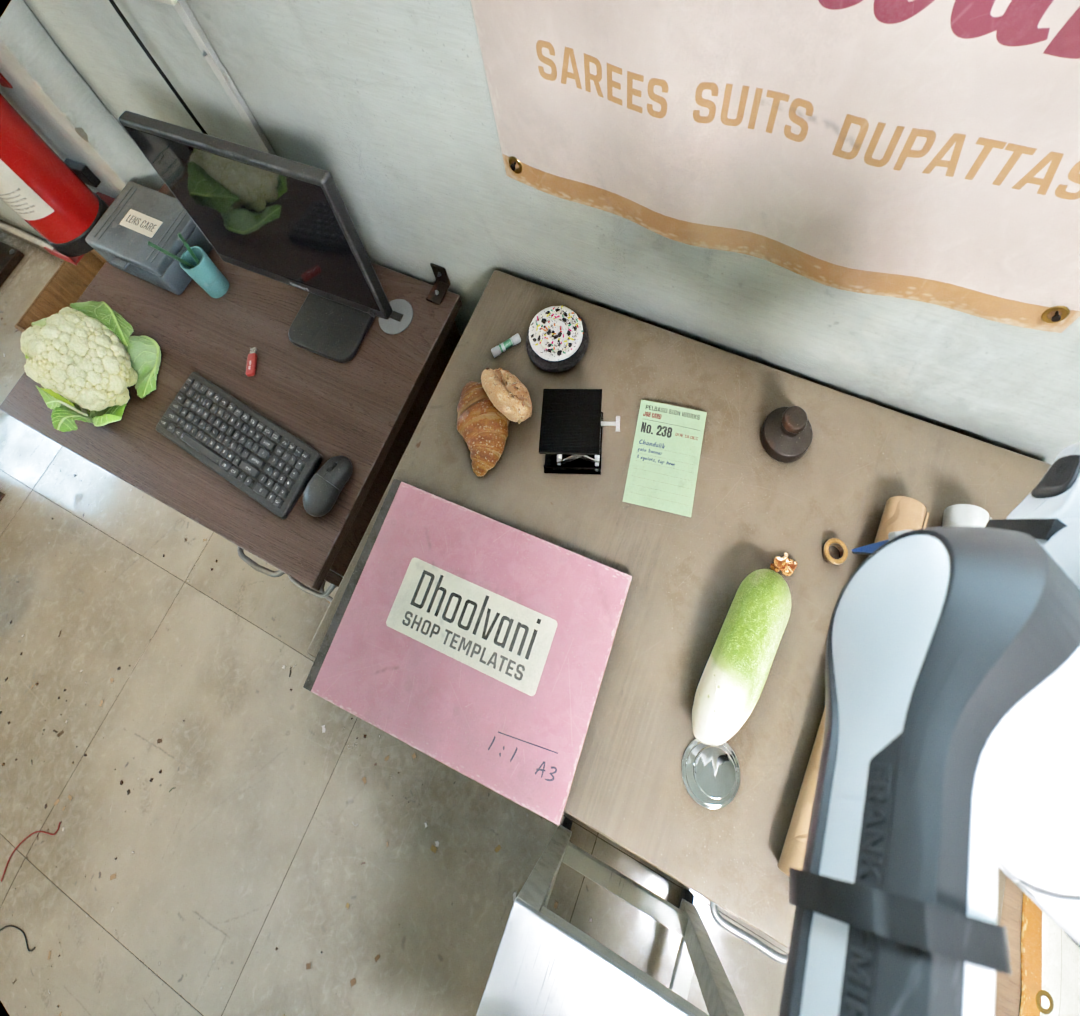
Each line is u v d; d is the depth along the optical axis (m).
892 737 0.189
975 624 0.186
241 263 0.972
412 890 1.397
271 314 1.081
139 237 1.093
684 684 0.672
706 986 0.884
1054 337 0.589
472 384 0.810
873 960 0.156
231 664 1.643
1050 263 0.520
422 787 1.474
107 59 0.972
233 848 1.477
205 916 1.431
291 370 1.031
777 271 0.680
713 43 0.497
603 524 0.750
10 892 1.502
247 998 1.361
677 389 0.804
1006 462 0.716
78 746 1.614
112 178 1.189
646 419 0.789
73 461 1.948
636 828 0.627
